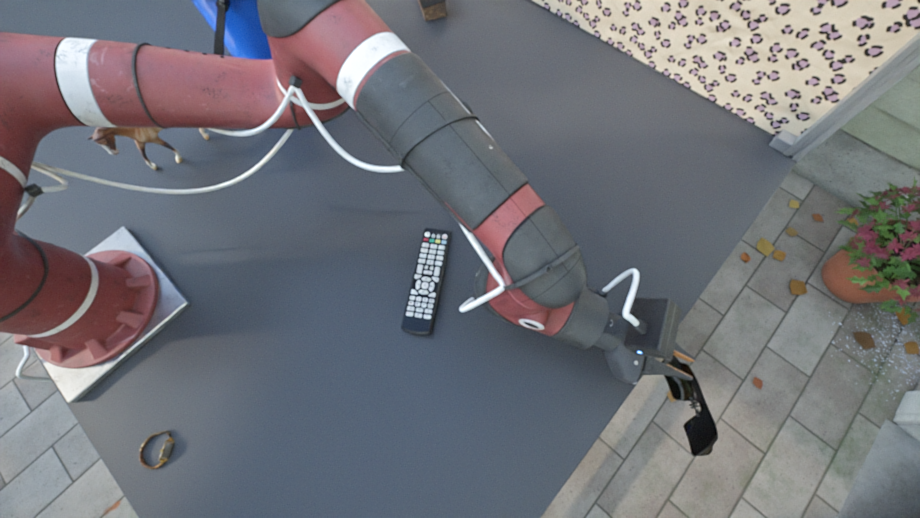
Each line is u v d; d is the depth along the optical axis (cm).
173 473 61.8
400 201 79.0
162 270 74.3
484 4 100.0
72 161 85.4
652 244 73.8
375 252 75.0
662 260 72.5
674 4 77.5
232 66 54.9
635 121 84.7
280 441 63.0
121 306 67.6
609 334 55.2
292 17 41.2
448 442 62.2
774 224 151.5
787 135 78.8
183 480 61.3
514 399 64.3
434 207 78.3
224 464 62.0
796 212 153.1
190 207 80.1
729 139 82.1
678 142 82.3
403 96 39.9
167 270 74.9
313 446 62.6
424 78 40.8
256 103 55.5
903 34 58.8
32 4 105.6
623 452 123.7
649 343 47.3
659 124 84.2
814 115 74.2
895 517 114.6
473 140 40.4
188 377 67.3
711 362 133.0
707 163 80.1
